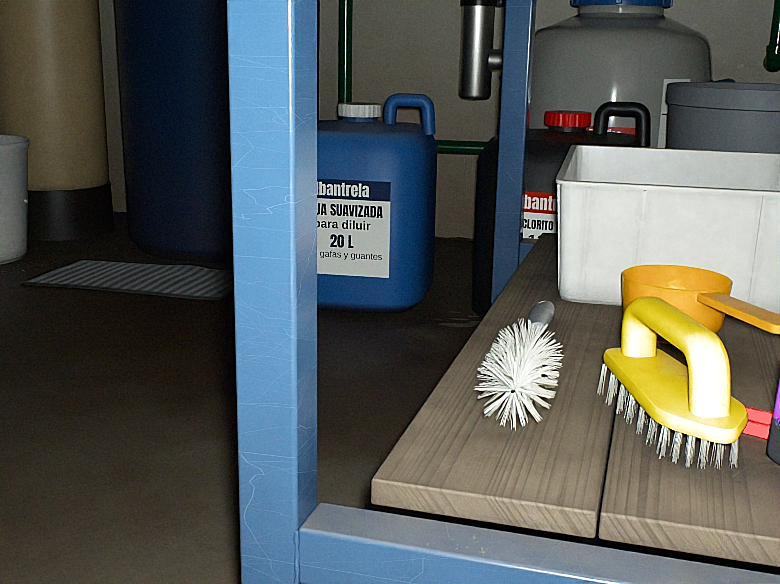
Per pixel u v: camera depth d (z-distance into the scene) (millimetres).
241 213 518
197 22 1909
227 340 1541
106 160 2340
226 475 1066
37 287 1840
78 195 2259
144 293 1803
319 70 2357
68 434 1167
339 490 1036
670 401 623
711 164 1254
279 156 504
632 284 861
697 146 1435
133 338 1542
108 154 2583
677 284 924
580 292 982
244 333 536
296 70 494
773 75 2071
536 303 932
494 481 585
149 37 1946
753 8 2049
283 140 501
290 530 561
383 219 1634
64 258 2082
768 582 513
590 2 1833
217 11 1906
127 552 903
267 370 538
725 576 518
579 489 576
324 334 1583
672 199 933
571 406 708
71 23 2165
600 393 736
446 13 2235
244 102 501
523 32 1302
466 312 1728
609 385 710
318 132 1638
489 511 567
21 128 2191
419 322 1661
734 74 2092
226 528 951
